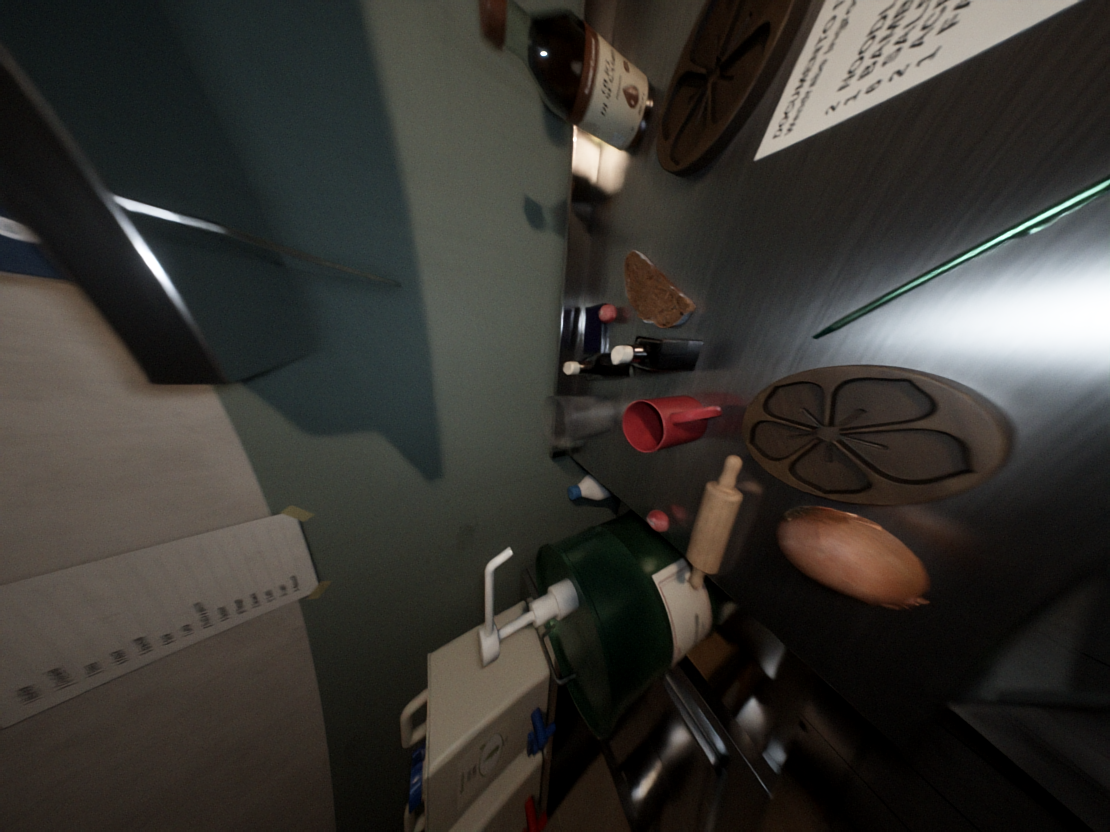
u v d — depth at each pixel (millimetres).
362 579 622
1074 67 210
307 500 514
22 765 499
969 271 226
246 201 345
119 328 211
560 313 602
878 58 259
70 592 439
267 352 299
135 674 508
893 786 1015
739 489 361
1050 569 223
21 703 467
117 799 569
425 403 550
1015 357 217
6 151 186
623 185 480
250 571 514
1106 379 203
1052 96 213
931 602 259
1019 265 215
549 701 733
